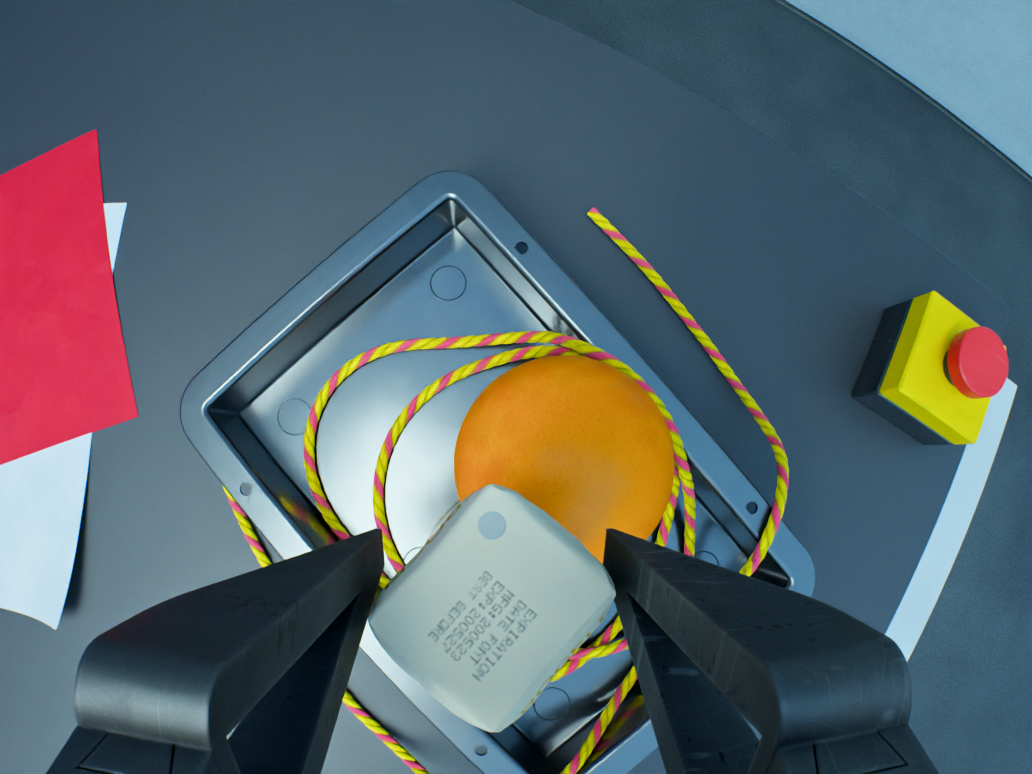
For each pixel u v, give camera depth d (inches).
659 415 10.46
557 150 14.95
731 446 14.35
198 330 14.19
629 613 4.84
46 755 12.85
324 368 13.61
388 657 11.44
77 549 13.51
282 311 12.05
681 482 12.42
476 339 13.47
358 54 15.07
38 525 13.49
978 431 12.45
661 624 4.11
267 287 14.35
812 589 11.85
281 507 11.71
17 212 14.28
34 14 15.00
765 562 12.57
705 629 3.39
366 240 12.26
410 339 13.56
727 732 3.81
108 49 14.91
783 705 2.53
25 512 13.50
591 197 14.85
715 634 3.25
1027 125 48.64
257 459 12.42
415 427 13.55
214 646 2.81
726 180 15.04
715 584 3.88
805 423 14.47
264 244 14.46
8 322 13.97
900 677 2.58
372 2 15.26
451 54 15.14
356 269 12.20
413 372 13.67
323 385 13.57
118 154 14.58
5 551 13.36
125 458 13.80
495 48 15.20
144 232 14.39
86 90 14.76
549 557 4.83
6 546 13.38
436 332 13.78
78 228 14.29
